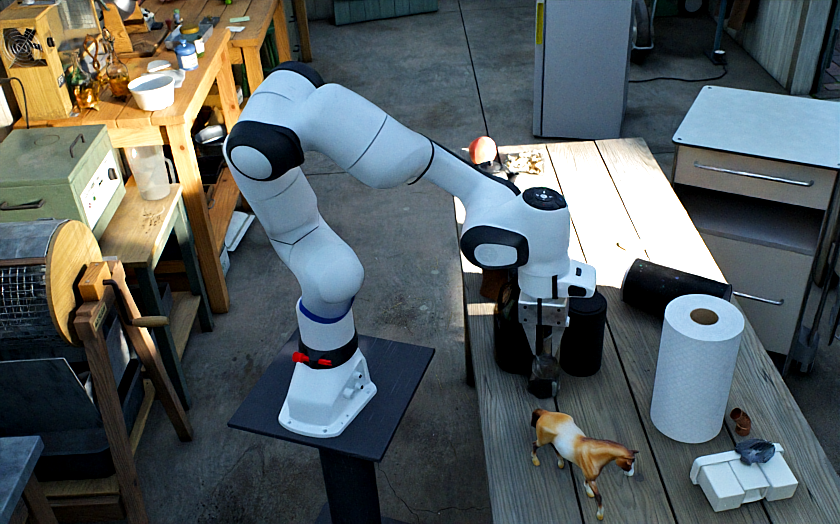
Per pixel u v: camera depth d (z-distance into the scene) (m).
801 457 1.361
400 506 2.362
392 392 1.695
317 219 1.520
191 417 2.716
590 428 1.442
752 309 2.449
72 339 1.924
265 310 3.184
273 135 1.203
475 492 2.388
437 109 4.683
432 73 5.150
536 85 4.133
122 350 2.227
